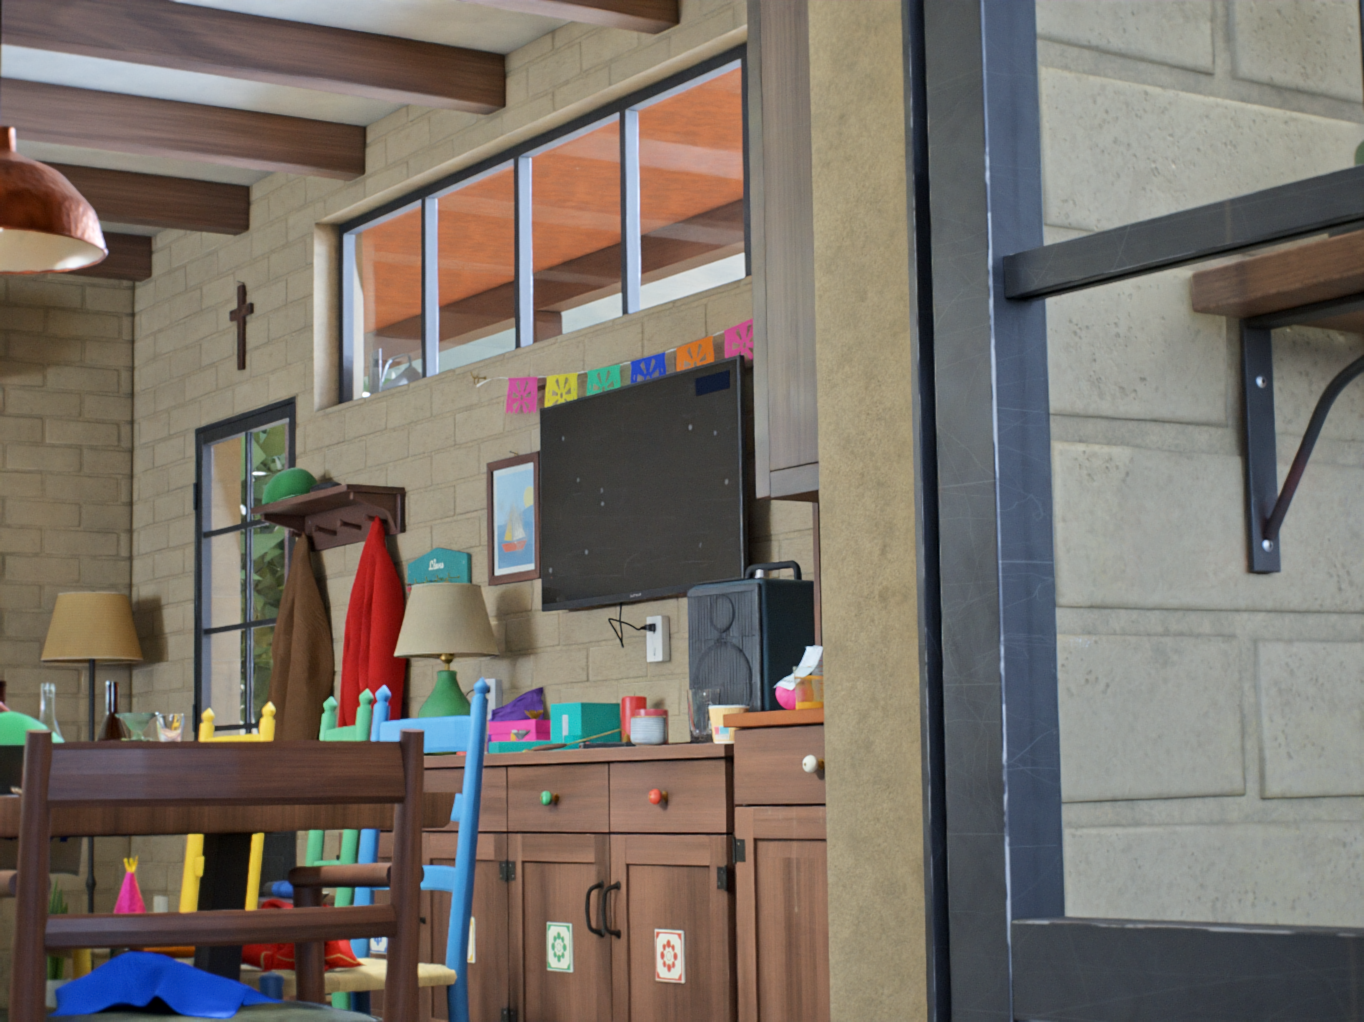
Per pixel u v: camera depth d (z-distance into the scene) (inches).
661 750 222.72
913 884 56.08
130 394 385.72
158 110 306.67
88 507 380.18
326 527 324.01
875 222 58.35
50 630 364.83
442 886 183.58
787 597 225.35
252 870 220.36
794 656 225.25
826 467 59.51
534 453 280.33
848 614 58.53
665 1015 222.17
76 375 381.18
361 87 281.82
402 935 131.81
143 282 384.79
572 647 273.41
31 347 377.78
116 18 266.05
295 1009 136.39
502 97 290.97
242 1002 137.15
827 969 200.98
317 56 278.54
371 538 308.21
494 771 249.06
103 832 141.13
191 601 363.11
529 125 287.00
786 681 210.88
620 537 259.99
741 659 224.35
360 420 319.23
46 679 374.01
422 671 302.12
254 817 146.02
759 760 210.04
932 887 53.67
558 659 275.47
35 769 123.48
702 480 247.77
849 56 59.47
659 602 259.10
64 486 378.47
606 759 230.33
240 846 163.32
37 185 168.32
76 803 124.16
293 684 320.45
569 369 276.44
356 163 320.69
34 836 123.56
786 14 72.81
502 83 291.16
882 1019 56.78
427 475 303.33
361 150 321.25
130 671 381.38
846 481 58.83
